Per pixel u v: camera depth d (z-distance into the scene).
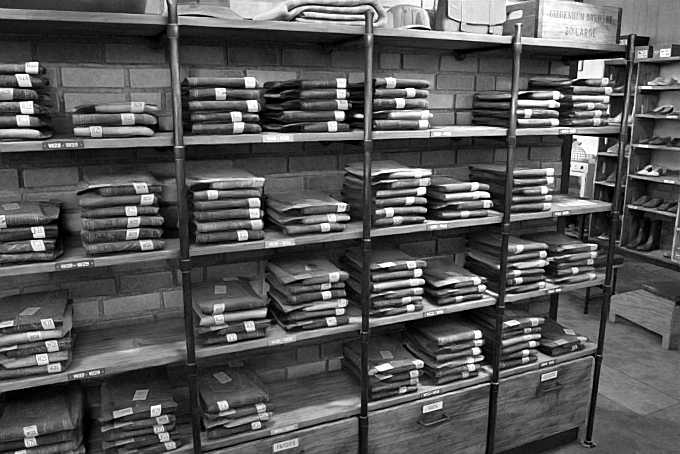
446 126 2.312
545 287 2.495
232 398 1.981
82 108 1.620
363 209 1.992
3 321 1.650
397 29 1.930
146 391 1.955
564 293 4.984
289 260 2.198
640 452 2.713
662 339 3.879
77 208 1.930
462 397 2.370
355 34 1.882
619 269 5.689
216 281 2.126
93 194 1.756
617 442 2.798
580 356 2.657
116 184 1.671
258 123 2.135
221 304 1.877
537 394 2.561
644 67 5.797
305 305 2.000
